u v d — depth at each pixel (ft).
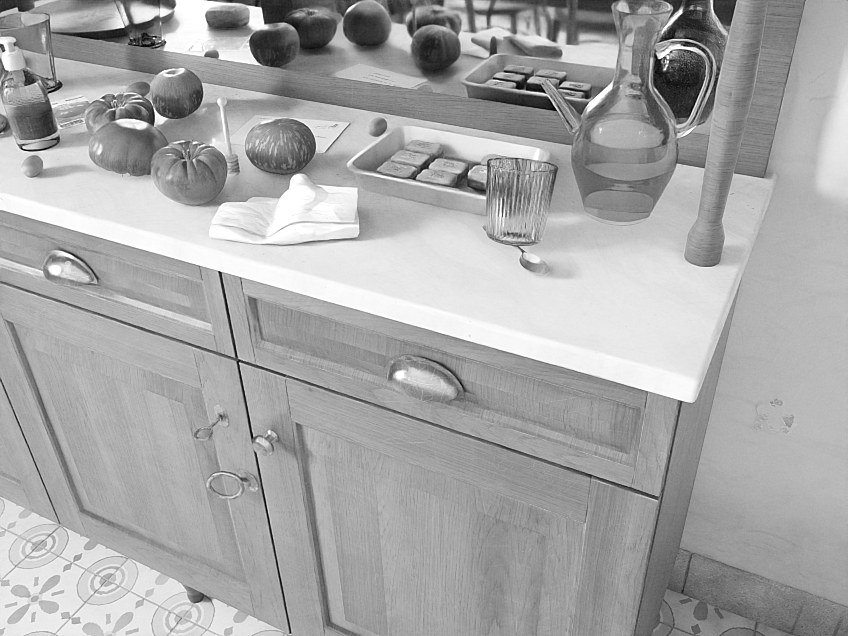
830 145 3.588
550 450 3.042
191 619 5.375
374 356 3.220
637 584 3.204
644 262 3.099
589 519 3.137
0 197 3.738
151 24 4.797
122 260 3.689
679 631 5.209
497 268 3.092
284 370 3.524
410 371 3.088
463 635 3.967
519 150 3.742
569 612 3.519
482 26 3.866
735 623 5.245
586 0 3.583
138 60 5.005
